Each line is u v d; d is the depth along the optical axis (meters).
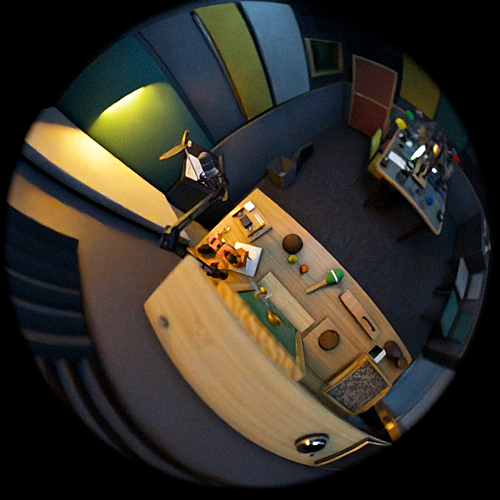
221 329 0.270
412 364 0.668
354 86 1.037
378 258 1.334
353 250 1.458
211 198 0.612
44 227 0.105
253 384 0.218
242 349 0.247
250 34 0.386
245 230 0.872
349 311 0.611
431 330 0.702
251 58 0.606
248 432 0.167
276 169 1.878
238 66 0.643
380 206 1.391
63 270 0.135
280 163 1.836
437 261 0.939
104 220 0.396
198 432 0.125
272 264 0.795
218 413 0.205
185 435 0.102
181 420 0.136
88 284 0.212
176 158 1.026
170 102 0.647
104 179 0.427
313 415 0.155
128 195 0.569
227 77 0.714
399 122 0.507
